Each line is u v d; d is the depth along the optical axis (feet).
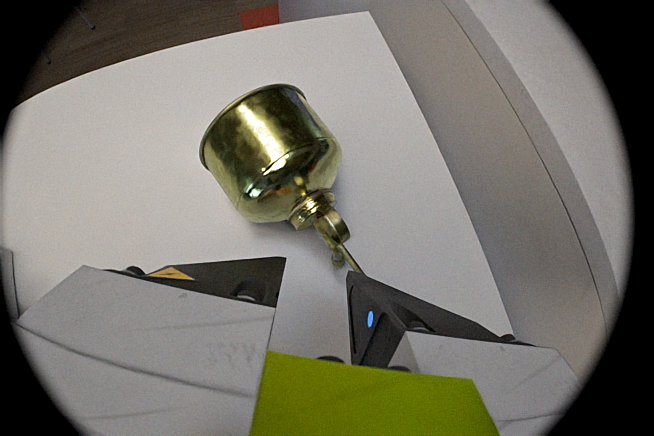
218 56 0.858
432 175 0.790
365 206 0.755
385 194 0.767
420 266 0.721
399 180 0.780
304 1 3.012
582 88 0.983
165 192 0.733
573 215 0.910
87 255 0.677
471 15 1.056
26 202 0.701
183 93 0.815
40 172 0.727
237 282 0.237
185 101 0.808
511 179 1.163
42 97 0.793
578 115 0.938
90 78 0.817
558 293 1.056
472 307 0.701
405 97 0.855
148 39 4.491
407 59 1.613
